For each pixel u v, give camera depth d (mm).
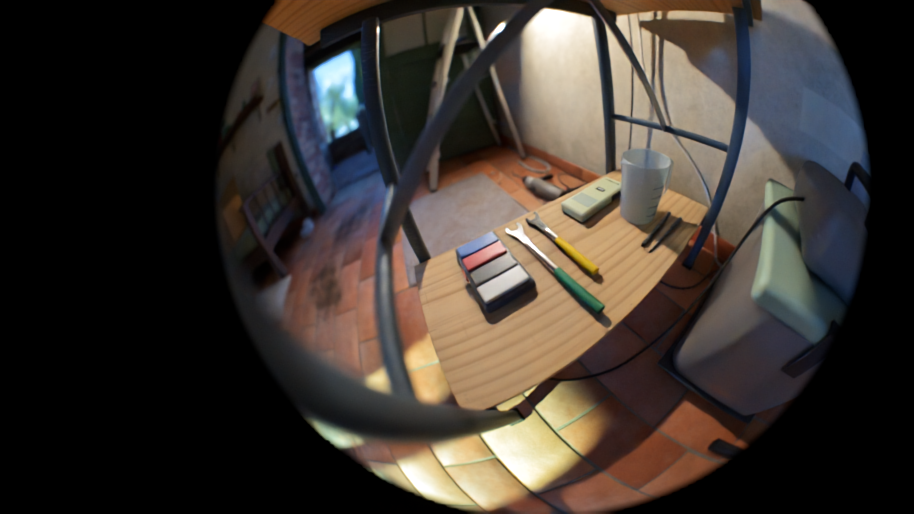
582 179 1083
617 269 344
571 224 467
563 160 1164
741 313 137
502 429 216
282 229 558
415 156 169
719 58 324
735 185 431
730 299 185
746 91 213
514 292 308
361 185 1462
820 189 71
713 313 223
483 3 271
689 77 436
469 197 1053
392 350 78
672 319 405
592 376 323
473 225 849
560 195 879
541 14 782
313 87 1925
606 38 435
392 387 55
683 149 546
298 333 224
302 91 758
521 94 1267
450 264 389
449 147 1555
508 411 202
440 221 892
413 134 1360
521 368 211
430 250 730
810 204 90
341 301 461
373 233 841
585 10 387
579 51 736
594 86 767
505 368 211
